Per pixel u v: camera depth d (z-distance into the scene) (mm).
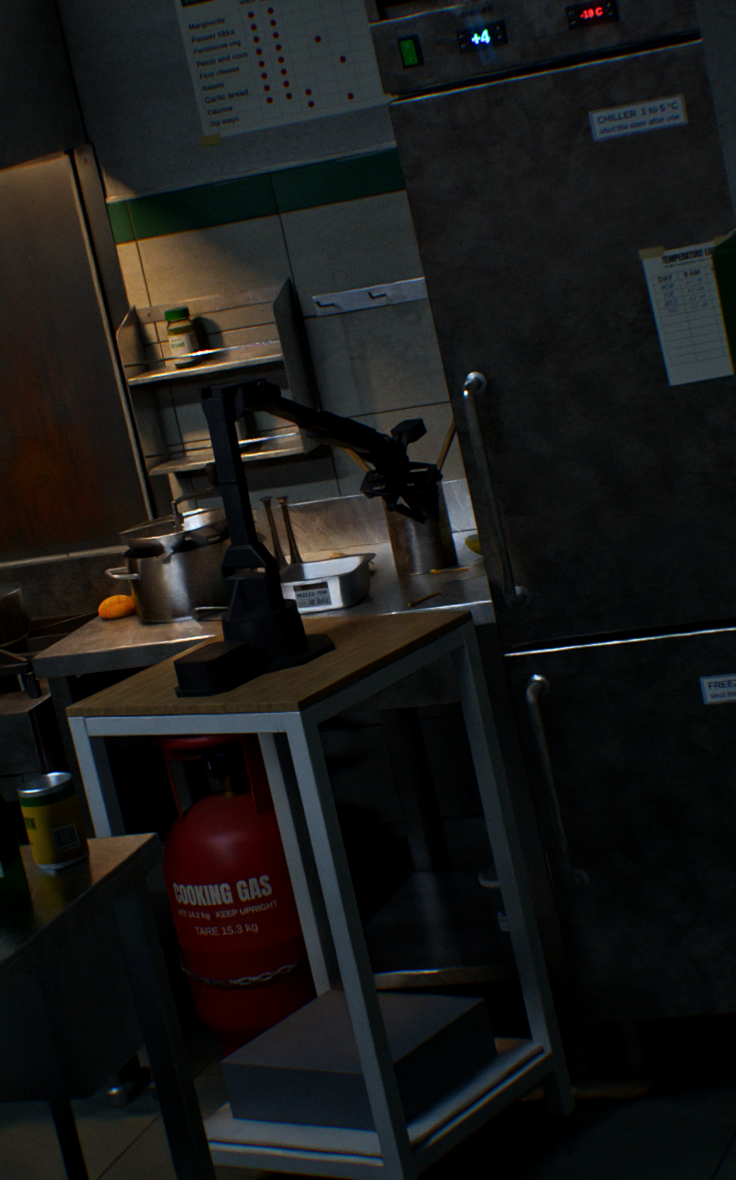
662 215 4486
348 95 5370
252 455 5507
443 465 5484
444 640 4624
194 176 5525
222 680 4497
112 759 5914
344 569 5136
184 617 5212
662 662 4675
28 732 5205
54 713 5283
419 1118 4606
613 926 4826
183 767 5765
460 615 4660
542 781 4747
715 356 4512
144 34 5488
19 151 5324
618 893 4807
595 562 4672
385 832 5729
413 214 4634
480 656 4695
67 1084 4042
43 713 5246
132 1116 5313
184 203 5540
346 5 5326
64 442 5762
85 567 5753
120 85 5533
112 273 5628
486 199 4583
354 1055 4655
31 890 3732
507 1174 4697
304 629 4811
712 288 4486
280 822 5017
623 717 4724
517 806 4935
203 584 5200
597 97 4476
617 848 4787
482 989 5569
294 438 5582
